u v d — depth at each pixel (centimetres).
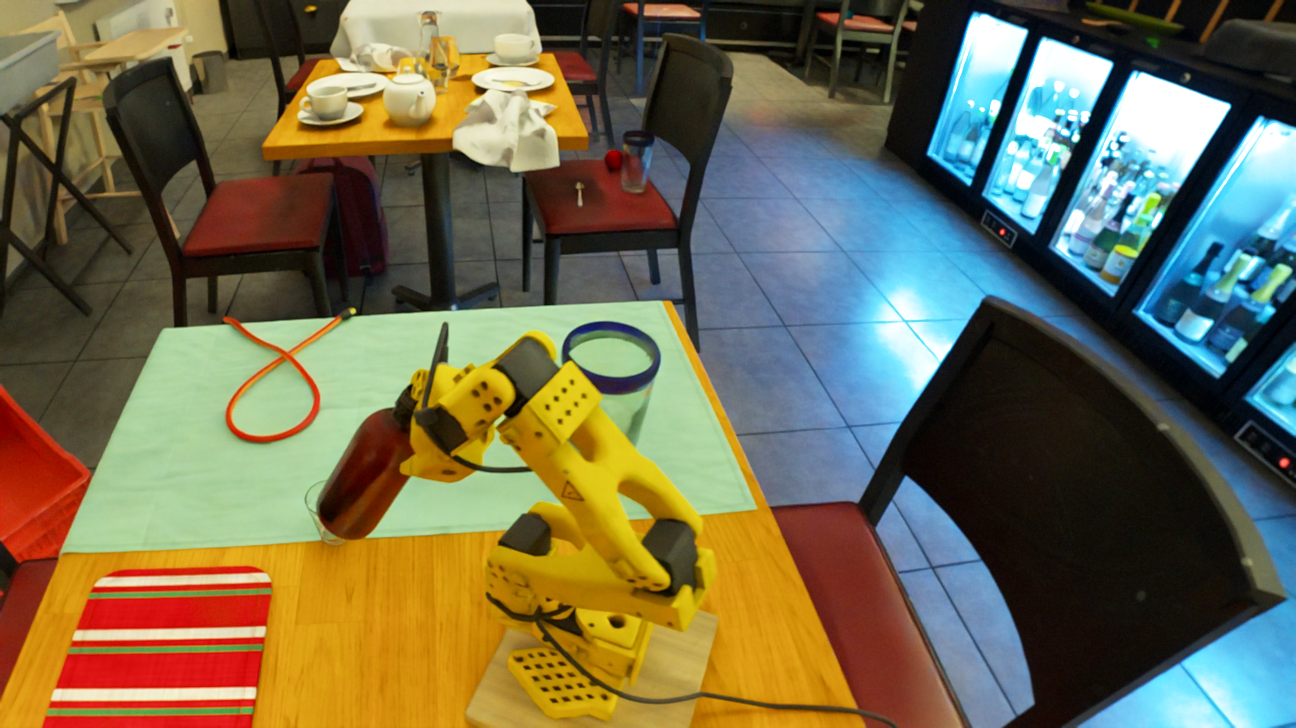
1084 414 70.0
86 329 215.5
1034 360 75.7
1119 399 65.1
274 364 81.9
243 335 87.5
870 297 232.1
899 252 258.4
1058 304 231.8
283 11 285.9
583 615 47.6
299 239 167.6
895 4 381.1
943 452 89.0
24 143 220.8
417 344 86.1
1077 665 63.4
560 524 46.4
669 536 38.2
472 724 49.6
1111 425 66.7
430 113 147.0
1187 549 55.3
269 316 220.7
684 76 182.9
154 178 165.9
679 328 89.1
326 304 179.2
